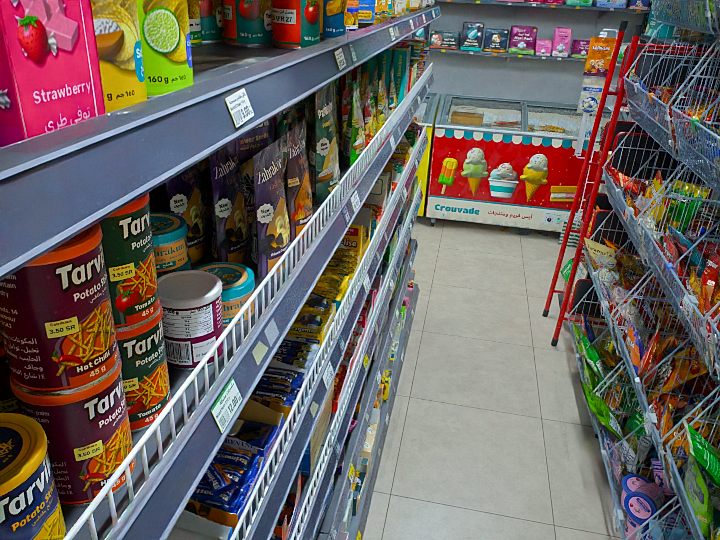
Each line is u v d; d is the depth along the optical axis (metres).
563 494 2.276
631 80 2.561
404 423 2.601
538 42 4.377
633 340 2.069
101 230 0.424
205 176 1.003
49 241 0.309
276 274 0.864
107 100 0.408
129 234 0.478
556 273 3.373
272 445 0.955
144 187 0.394
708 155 1.668
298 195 0.945
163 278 0.651
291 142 0.913
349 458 1.753
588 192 4.321
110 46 0.396
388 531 2.085
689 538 1.852
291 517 1.179
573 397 2.822
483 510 2.189
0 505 0.357
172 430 0.533
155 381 0.551
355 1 1.122
